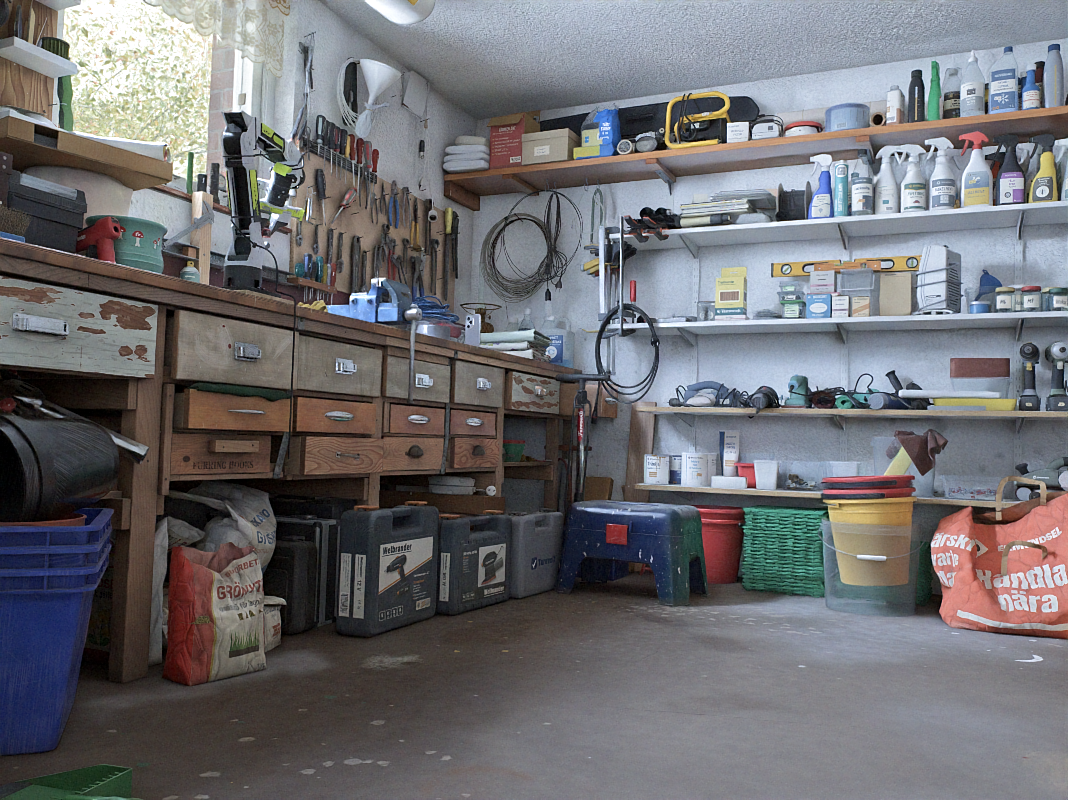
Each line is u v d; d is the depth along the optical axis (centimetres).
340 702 183.4
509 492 429.7
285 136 326.0
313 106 335.3
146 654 197.5
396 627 254.4
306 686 194.3
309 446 239.2
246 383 220.8
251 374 222.3
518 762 152.1
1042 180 320.1
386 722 171.4
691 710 185.4
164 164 226.0
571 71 387.7
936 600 335.6
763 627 274.4
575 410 393.1
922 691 205.9
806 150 362.0
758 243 387.0
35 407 185.9
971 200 329.0
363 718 173.4
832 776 150.1
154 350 196.2
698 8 329.7
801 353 376.8
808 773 151.2
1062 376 321.5
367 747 157.2
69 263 175.8
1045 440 337.9
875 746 166.2
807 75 382.4
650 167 383.2
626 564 371.9
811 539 337.4
